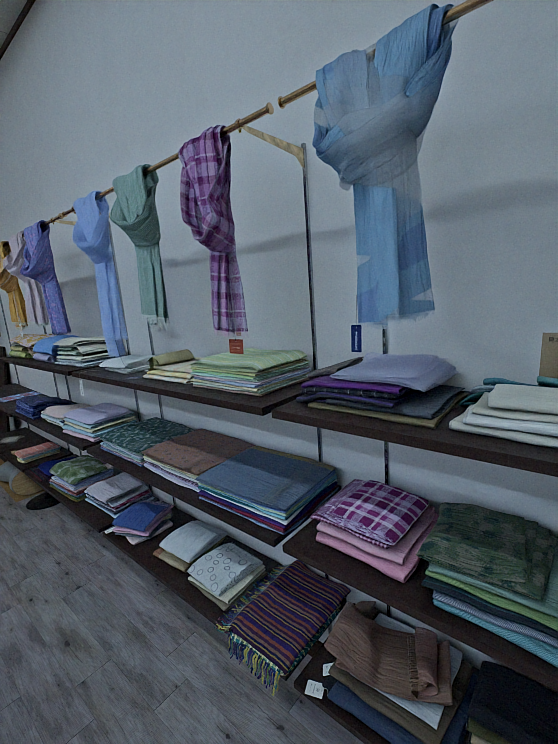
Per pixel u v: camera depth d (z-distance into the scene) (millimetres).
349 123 669
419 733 889
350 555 915
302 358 1225
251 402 983
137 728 1335
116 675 1533
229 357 1198
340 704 987
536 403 609
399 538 870
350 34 958
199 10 1258
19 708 1432
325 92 726
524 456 573
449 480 1028
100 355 1892
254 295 1360
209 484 1193
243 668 1523
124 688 1478
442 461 1030
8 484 3340
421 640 1052
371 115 630
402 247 727
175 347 1756
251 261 1336
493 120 803
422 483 1082
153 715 1373
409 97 603
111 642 1686
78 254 2213
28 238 1879
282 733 1286
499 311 868
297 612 1229
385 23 900
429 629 1167
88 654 1636
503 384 724
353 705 974
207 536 1655
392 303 736
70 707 1422
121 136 1693
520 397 635
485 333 897
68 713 1402
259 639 1153
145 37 1457
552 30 716
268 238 1265
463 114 836
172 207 1561
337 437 1247
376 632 1112
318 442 1291
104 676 1533
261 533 1038
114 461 1602
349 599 1362
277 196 1206
